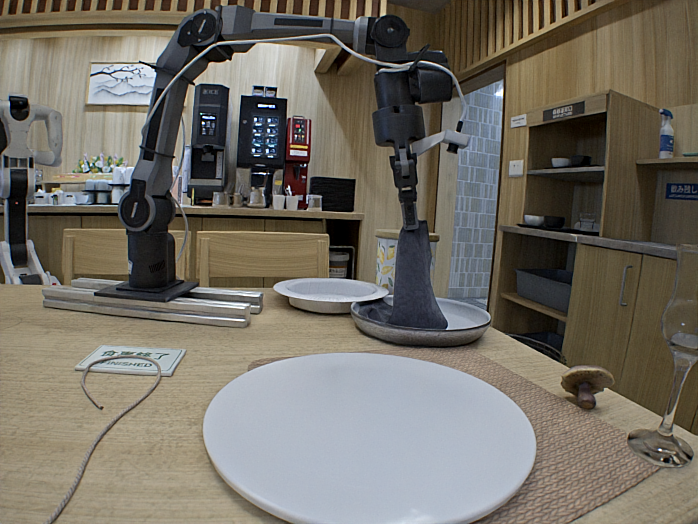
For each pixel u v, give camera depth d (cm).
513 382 42.0
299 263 129.6
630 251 141.0
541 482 24.9
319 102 367.4
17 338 42.0
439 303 70.6
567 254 228.6
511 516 21.7
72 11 209.8
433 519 20.0
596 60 199.3
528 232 188.6
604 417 34.3
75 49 294.0
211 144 278.2
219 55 56.4
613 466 26.0
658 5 153.7
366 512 20.4
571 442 29.8
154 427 29.1
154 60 318.0
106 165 322.0
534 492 23.8
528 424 30.5
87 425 27.5
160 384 36.5
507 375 44.0
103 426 27.8
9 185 183.0
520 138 273.5
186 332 52.2
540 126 209.2
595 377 35.3
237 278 275.5
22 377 32.8
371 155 390.2
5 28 216.0
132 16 225.5
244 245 124.3
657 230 167.7
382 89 54.5
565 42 221.7
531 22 245.5
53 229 233.1
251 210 267.9
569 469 26.2
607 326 140.8
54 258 236.1
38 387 31.6
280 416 30.5
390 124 54.0
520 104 271.3
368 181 393.7
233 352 46.9
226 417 29.3
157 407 32.2
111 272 113.0
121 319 54.7
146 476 23.1
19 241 198.3
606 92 152.1
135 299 54.4
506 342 56.7
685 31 142.5
